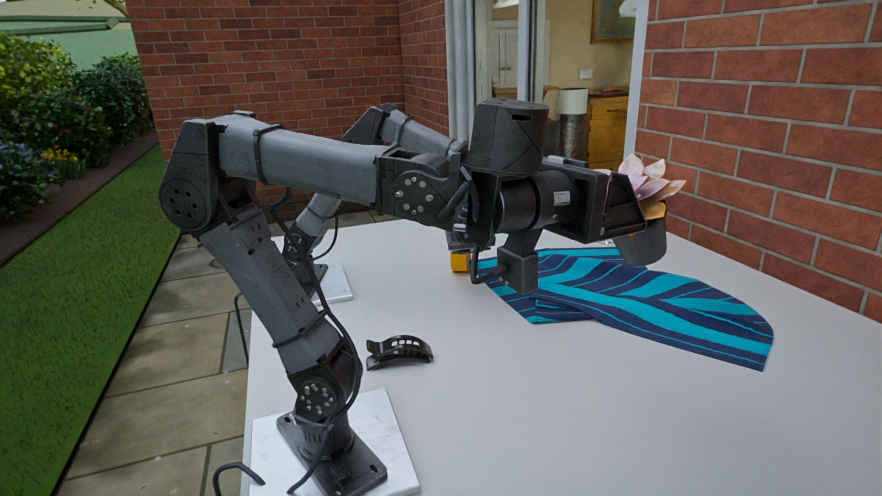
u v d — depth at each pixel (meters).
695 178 1.357
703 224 1.354
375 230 1.514
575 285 1.108
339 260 1.304
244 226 0.549
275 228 4.063
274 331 0.581
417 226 1.533
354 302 1.079
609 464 0.638
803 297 1.024
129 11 3.444
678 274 1.146
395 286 1.145
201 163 0.504
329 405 0.586
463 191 0.450
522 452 0.662
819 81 1.019
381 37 4.010
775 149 1.128
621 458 0.646
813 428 0.684
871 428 0.681
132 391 2.126
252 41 3.732
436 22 3.167
